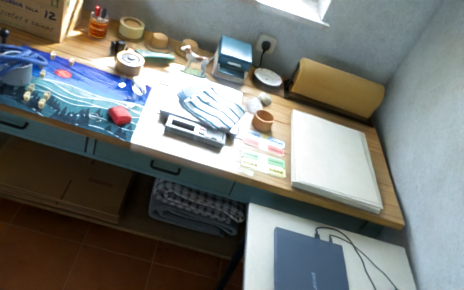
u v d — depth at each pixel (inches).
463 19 69.43
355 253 60.10
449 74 68.57
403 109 79.04
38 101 59.01
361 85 79.62
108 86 66.34
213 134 64.00
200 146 62.81
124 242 84.43
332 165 67.68
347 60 85.81
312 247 57.15
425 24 80.36
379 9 79.37
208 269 85.91
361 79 80.34
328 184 63.85
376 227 66.95
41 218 82.59
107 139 58.93
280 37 84.03
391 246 63.45
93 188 80.32
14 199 75.68
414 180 69.02
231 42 79.24
